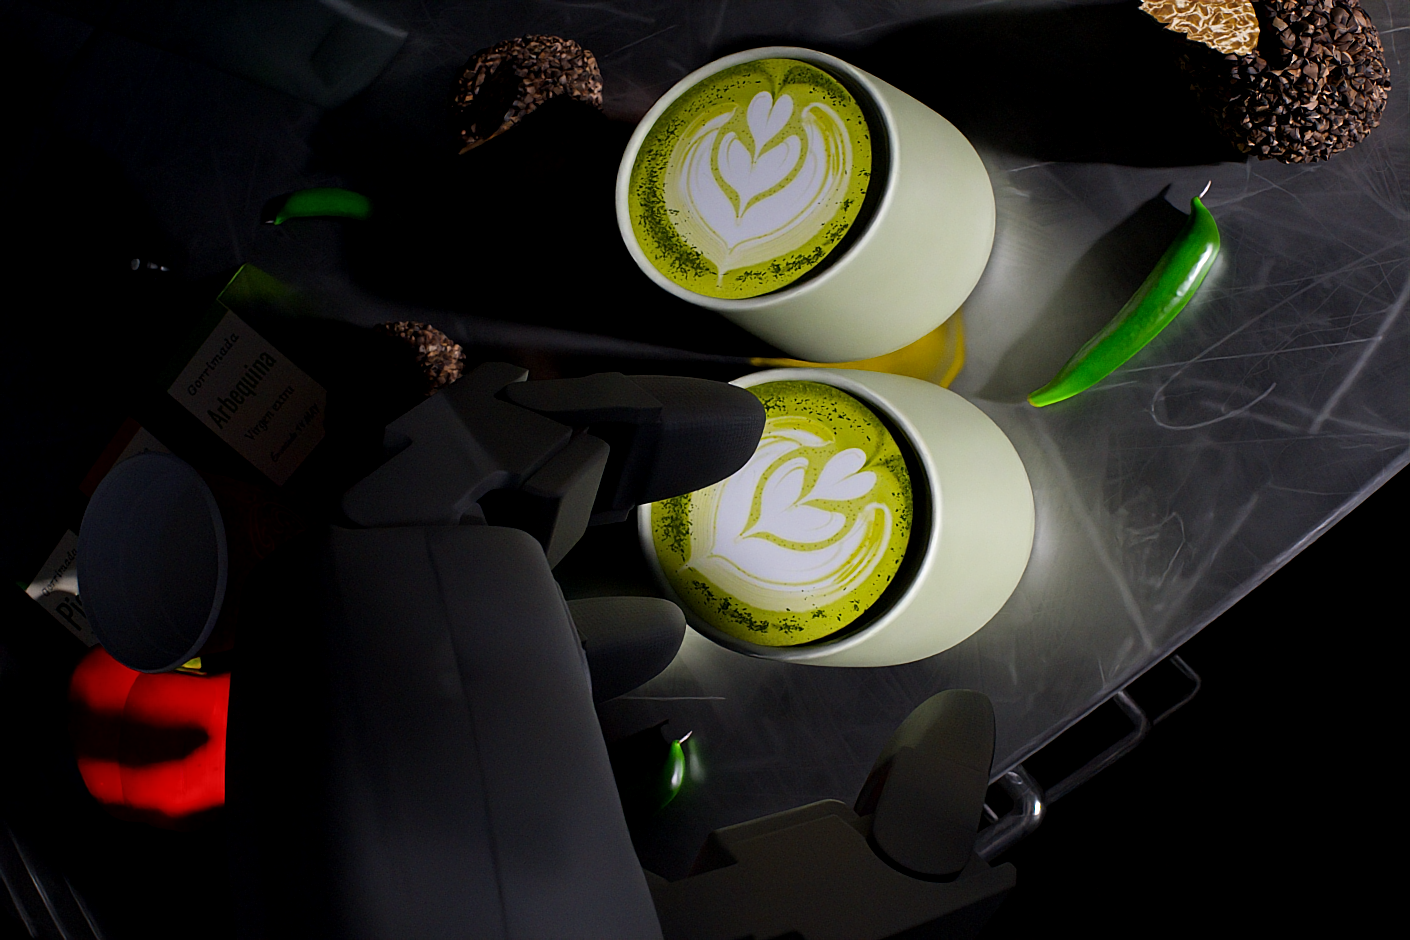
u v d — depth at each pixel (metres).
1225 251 0.315
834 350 0.340
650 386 0.208
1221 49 0.269
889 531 0.285
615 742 0.398
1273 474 0.305
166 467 0.375
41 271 0.575
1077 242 0.336
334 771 0.112
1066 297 0.337
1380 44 0.277
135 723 0.427
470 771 0.116
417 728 0.117
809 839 0.153
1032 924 1.193
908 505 0.283
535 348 0.428
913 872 0.152
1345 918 1.010
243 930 0.137
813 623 0.292
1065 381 0.326
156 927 0.517
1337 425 0.298
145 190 0.560
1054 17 0.344
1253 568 0.306
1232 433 0.311
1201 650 1.140
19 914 0.579
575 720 0.127
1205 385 0.316
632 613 0.241
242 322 0.467
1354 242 0.298
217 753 0.445
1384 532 1.063
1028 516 0.319
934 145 0.307
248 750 0.126
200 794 0.441
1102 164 0.334
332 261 0.485
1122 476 0.325
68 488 0.571
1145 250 0.327
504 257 0.439
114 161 0.579
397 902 0.106
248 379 0.474
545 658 0.132
